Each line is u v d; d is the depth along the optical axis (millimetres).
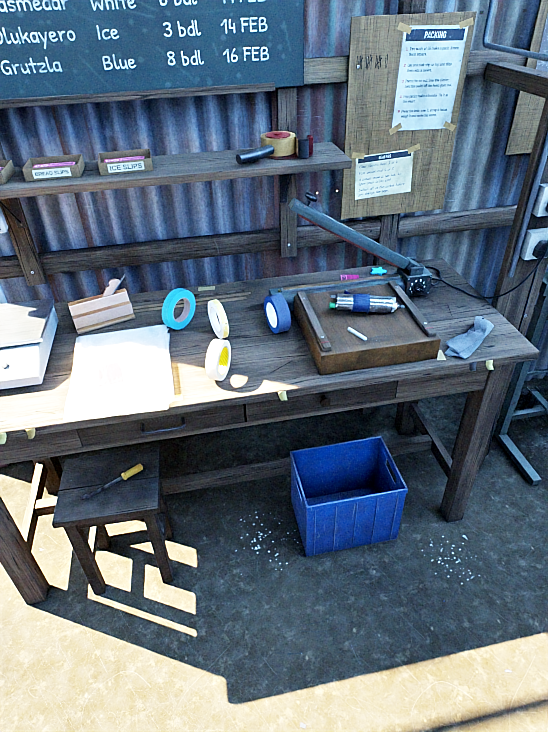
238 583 1848
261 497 2148
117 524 2060
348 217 1887
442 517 2049
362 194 1844
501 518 2039
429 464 2269
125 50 1424
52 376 1459
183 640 1695
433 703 1533
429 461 2283
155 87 1491
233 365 1480
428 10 1595
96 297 1645
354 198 1848
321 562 1906
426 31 1572
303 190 1862
